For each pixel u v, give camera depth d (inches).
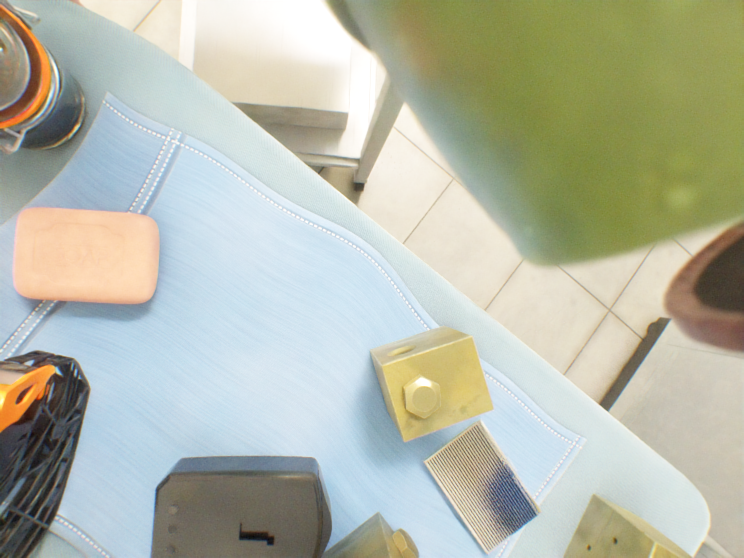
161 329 12.72
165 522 11.43
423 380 10.63
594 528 13.52
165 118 12.83
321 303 13.19
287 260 13.06
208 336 12.86
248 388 12.97
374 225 13.61
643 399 43.31
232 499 11.63
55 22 12.52
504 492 13.51
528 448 13.85
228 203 12.89
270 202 13.02
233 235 12.91
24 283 11.32
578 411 14.18
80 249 11.44
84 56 12.59
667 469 14.61
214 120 12.98
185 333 12.79
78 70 12.57
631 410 43.71
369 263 13.33
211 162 12.84
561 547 14.10
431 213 47.55
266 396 13.03
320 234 13.17
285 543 11.77
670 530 14.50
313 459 12.90
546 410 14.05
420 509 13.52
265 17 33.27
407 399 10.57
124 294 11.66
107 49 12.66
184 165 12.76
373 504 13.36
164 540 11.43
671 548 12.14
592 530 13.55
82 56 12.58
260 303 13.02
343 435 13.27
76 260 11.40
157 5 44.54
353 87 37.97
